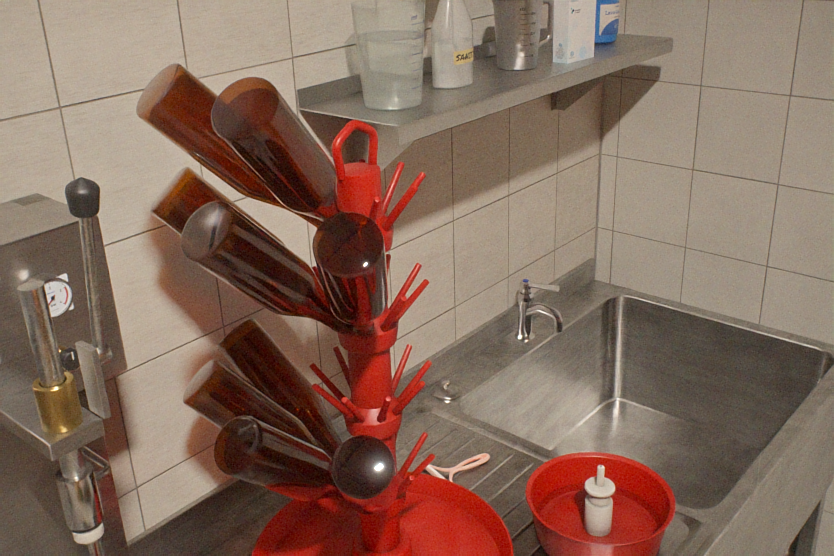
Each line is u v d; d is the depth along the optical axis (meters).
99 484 1.192
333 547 1.430
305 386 1.608
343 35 1.470
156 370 1.343
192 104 1.277
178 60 1.242
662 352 2.235
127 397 1.314
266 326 1.497
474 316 1.980
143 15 1.184
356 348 1.183
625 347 2.303
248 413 1.514
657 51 1.865
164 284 1.316
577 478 1.519
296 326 1.552
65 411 0.872
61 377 0.869
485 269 1.968
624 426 2.244
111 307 1.023
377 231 1.122
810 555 2.143
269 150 1.408
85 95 1.149
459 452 1.669
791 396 2.040
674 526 1.456
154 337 1.325
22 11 1.062
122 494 1.351
